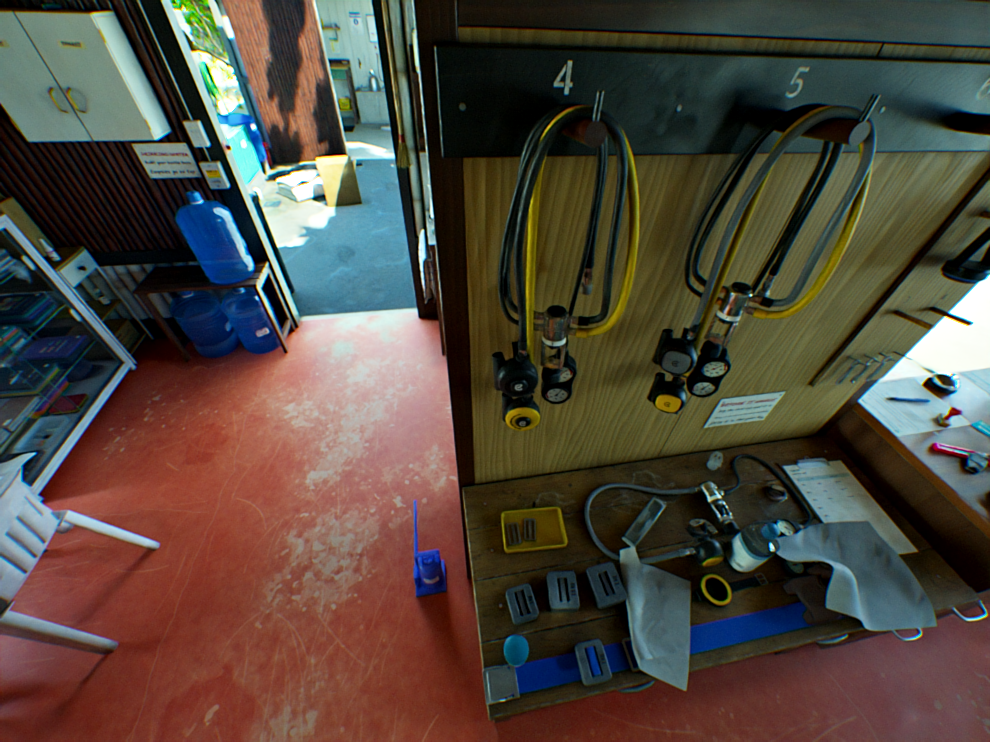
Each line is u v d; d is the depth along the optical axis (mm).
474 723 1399
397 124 2177
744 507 1150
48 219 2198
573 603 927
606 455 1203
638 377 965
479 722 1401
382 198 4846
